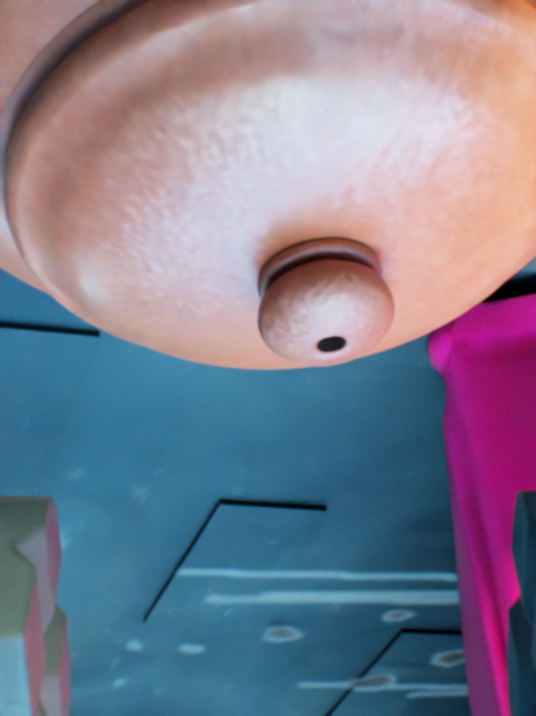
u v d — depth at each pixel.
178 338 0.204
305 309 0.186
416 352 0.327
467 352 0.307
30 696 0.106
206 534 0.371
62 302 0.208
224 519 0.367
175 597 0.391
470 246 0.196
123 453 0.344
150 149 0.181
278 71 0.176
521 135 0.187
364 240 0.190
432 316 0.207
